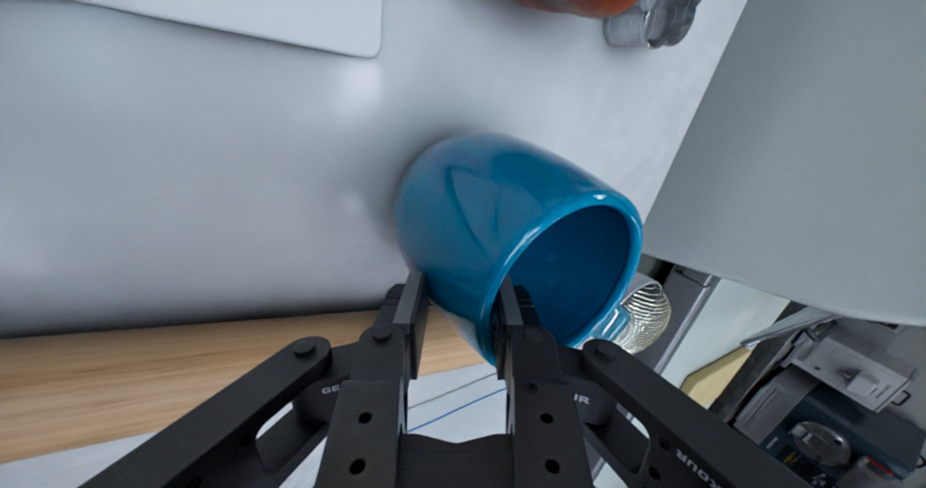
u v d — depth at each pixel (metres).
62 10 0.101
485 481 0.056
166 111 0.123
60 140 0.114
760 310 0.649
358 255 0.191
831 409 1.743
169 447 0.058
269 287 0.174
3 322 0.129
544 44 0.185
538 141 0.216
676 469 0.065
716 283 0.446
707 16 0.237
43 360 0.118
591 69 0.209
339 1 0.123
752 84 0.322
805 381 1.921
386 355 0.082
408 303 0.106
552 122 0.214
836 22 0.273
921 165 0.242
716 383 0.682
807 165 0.293
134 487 0.052
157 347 0.135
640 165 0.283
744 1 0.249
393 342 0.086
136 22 0.110
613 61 0.215
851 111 0.269
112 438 0.129
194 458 0.057
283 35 0.120
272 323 0.165
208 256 0.153
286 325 0.166
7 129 0.107
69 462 0.167
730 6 0.244
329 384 0.082
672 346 0.490
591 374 0.083
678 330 0.472
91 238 0.130
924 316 0.245
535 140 0.214
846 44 0.269
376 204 0.182
